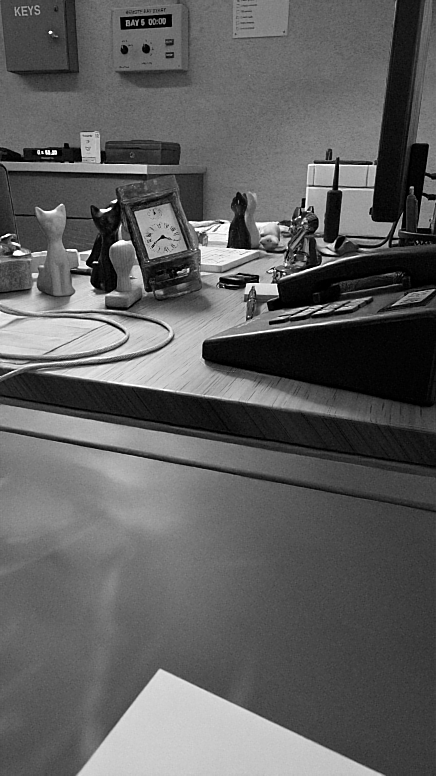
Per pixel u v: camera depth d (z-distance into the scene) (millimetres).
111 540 200
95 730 133
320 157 2262
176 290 795
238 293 784
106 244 760
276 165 2325
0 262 738
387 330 416
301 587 179
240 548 197
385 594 177
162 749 126
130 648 155
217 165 2401
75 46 2408
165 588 178
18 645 155
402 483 240
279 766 123
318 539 202
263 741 128
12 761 125
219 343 495
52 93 2528
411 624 165
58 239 733
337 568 188
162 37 2234
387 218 711
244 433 431
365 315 430
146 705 136
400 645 158
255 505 222
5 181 1756
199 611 169
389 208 706
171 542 199
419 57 683
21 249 786
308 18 2117
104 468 247
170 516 214
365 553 196
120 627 162
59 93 2518
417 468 397
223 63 2262
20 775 123
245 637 160
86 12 2366
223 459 256
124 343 556
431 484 239
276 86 2228
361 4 2050
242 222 1135
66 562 188
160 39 2239
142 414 456
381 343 421
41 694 141
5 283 753
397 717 137
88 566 186
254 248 1217
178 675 147
